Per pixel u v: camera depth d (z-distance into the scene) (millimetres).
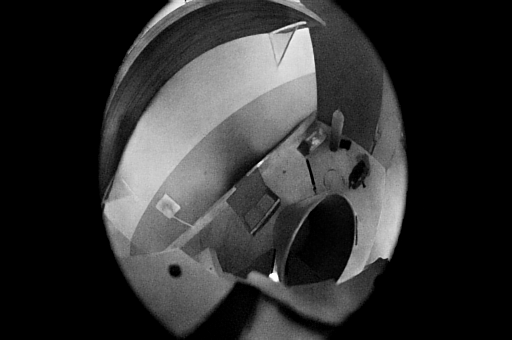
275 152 480
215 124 293
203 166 327
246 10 66
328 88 402
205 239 384
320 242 116
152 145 191
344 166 332
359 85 205
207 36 102
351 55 149
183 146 259
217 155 341
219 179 387
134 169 160
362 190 235
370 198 195
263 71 291
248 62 252
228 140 342
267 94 342
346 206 73
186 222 371
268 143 453
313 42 286
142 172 187
